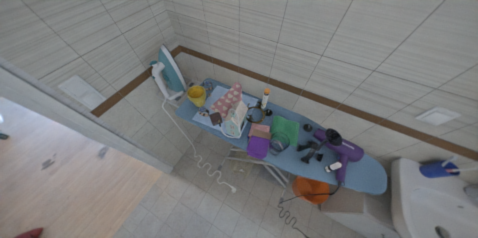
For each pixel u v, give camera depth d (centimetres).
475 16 35.5
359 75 58.1
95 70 62.8
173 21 83.3
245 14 61.2
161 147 124.1
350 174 66.1
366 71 55.8
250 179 150.7
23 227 127.6
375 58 51.4
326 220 132.7
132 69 76.4
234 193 143.6
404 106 58.9
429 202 76.5
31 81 49.3
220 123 76.4
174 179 149.9
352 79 60.6
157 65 72.6
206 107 85.3
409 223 62.2
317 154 65.2
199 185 147.1
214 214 134.2
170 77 81.2
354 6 44.1
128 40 69.3
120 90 75.2
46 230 126.6
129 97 81.1
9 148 165.6
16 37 43.0
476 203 66.5
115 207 136.3
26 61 46.3
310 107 83.4
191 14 73.9
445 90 48.9
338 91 67.6
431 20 39.1
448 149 63.6
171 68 78.7
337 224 131.1
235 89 90.5
